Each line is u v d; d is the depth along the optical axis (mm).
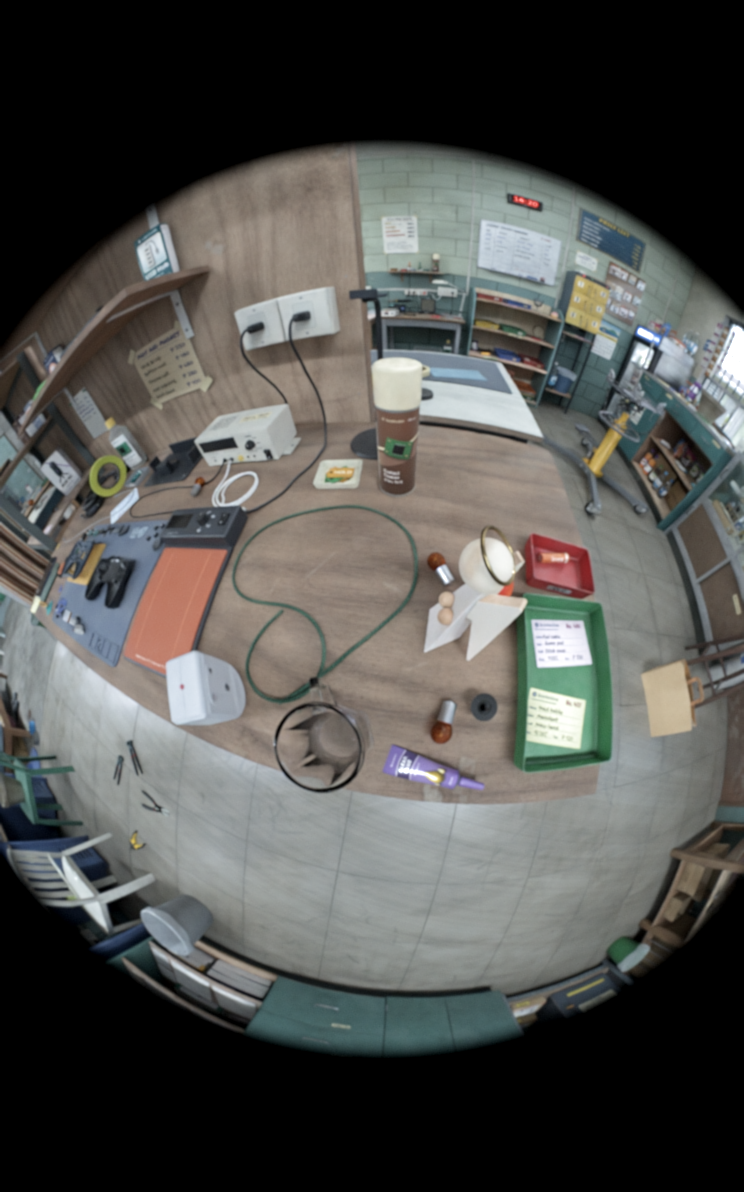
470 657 267
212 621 309
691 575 1003
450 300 1345
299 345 327
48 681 929
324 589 322
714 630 777
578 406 1960
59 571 362
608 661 240
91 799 633
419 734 250
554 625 289
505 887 581
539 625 289
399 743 246
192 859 617
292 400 445
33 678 917
